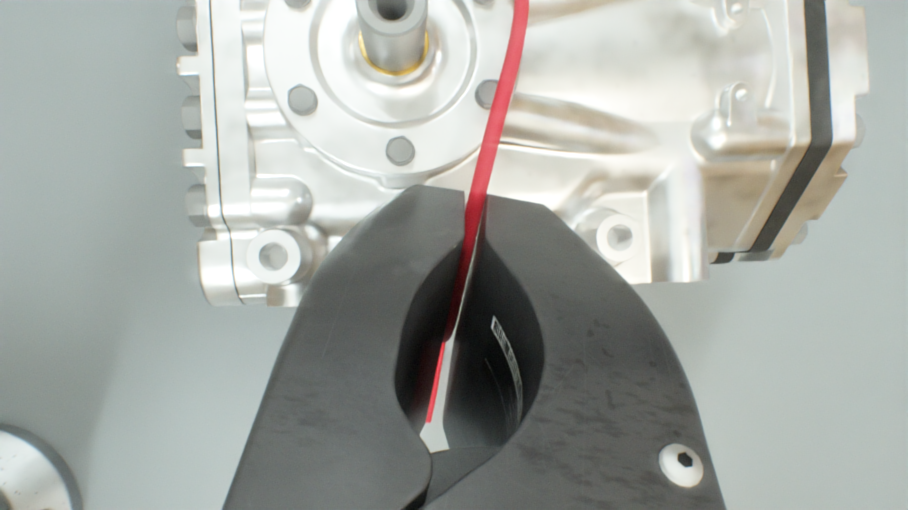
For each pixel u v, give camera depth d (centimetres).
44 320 30.7
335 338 8.3
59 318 30.7
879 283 32.0
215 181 16.6
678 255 18.7
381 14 14.4
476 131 16.1
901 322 32.0
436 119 16.0
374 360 8.1
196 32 16.7
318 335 8.3
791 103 18.2
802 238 22.0
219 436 30.9
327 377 7.8
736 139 18.1
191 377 30.9
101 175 30.9
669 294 31.6
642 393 8.4
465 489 6.9
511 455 7.3
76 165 30.9
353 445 7.1
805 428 31.8
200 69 16.6
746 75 18.5
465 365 13.6
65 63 30.9
